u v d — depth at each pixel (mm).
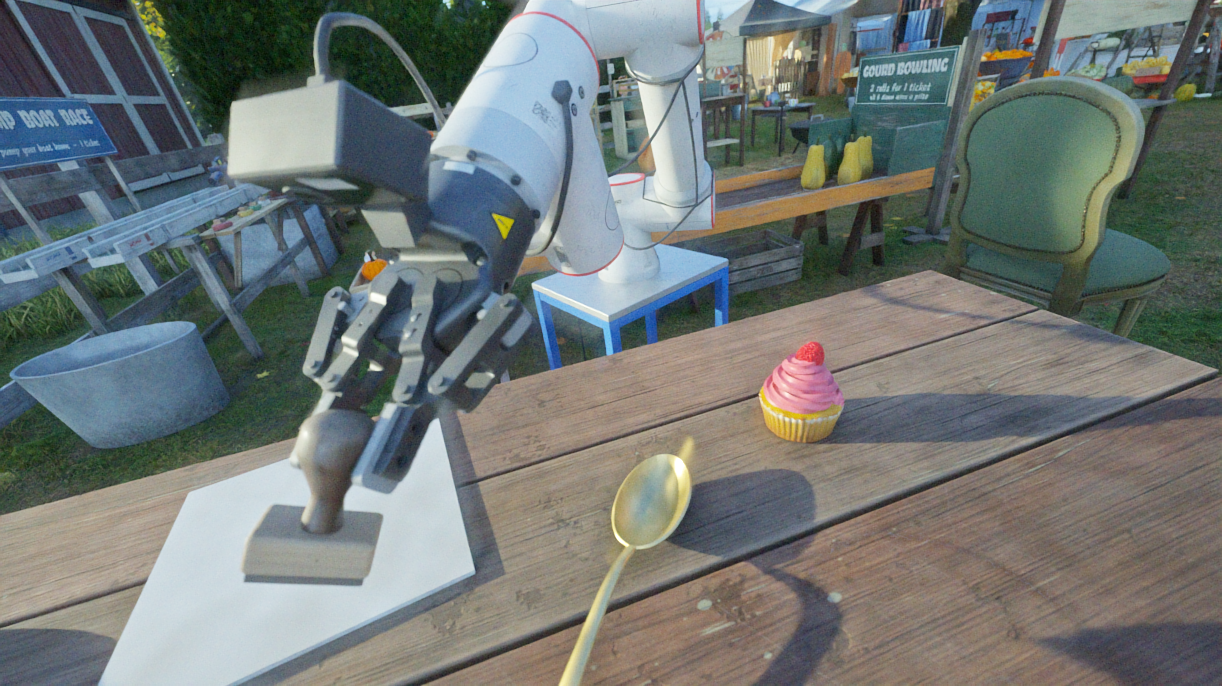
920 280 612
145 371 1940
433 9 11369
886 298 580
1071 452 341
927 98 2420
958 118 2679
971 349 465
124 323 2512
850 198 2391
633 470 350
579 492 362
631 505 336
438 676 264
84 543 377
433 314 232
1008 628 246
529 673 254
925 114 2447
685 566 297
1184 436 341
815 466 357
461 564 313
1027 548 282
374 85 11044
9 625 324
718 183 2820
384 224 231
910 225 3283
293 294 3561
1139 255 1455
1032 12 15130
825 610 265
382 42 10920
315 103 173
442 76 11615
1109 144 1214
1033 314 508
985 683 226
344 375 234
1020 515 302
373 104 180
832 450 369
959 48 2212
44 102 2395
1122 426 357
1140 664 226
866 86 2751
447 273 250
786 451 374
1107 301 1467
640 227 1001
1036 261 1531
